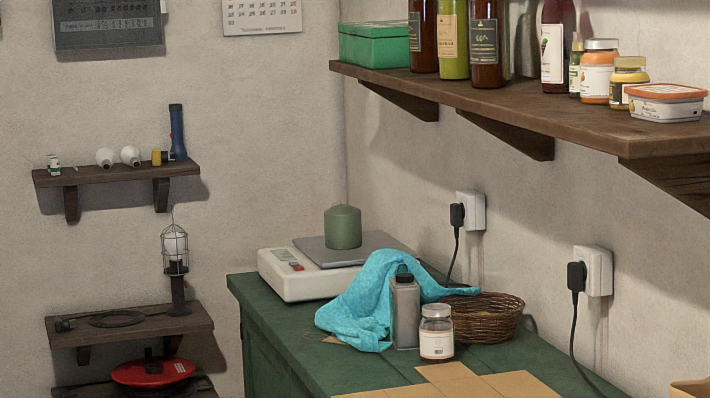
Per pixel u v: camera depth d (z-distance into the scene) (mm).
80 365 3790
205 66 3781
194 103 3791
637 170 1821
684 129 1795
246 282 3127
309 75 3877
